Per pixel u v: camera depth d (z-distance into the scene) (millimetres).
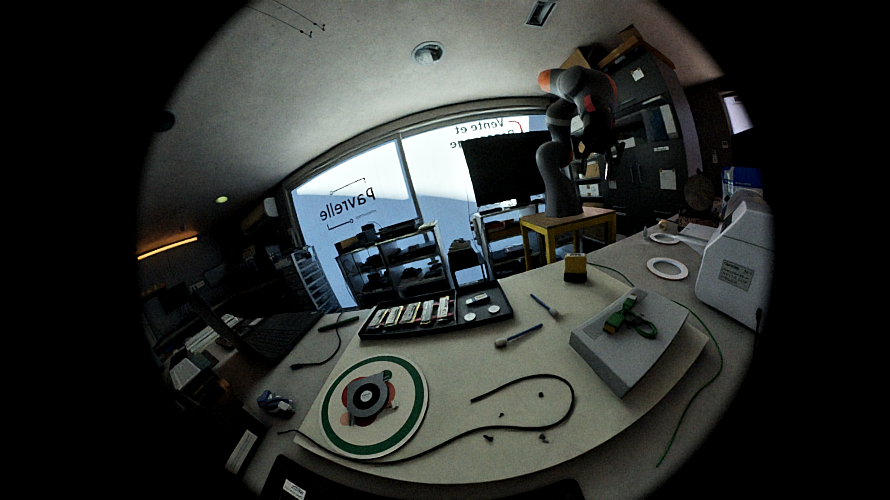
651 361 69
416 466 67
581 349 138
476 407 126
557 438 68
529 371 151
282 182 1509
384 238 1419
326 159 1487
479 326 255
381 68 669
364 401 138
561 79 276
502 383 147
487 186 1410
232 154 532
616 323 126
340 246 1354
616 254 332
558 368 140
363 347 251
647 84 304
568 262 278
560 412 91
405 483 53
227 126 310
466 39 554
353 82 698
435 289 1528
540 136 1279
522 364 164
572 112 521
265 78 270
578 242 1084
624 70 383
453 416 120
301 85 489
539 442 71
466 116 1502
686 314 73
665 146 425
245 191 1098
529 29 434
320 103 738
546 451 61
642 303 133
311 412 111
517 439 81
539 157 775
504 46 619
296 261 1292
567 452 52
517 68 865
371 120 1269
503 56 726
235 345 187
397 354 225
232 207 1134
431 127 1526
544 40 509
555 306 241
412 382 170
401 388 162
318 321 396
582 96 245
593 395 90
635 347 93
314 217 1706
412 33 449
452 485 52
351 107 957
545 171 787
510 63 805
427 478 55
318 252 1826
